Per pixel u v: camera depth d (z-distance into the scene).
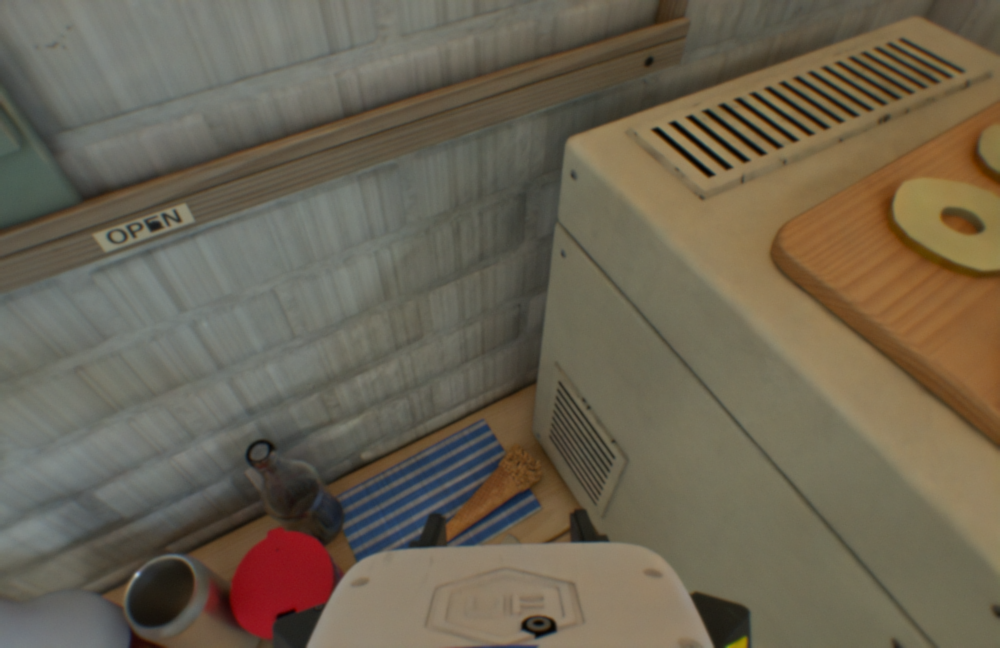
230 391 0.505
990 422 0.250
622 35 0.433
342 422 0.631
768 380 0.303
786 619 0.376
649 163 0.370
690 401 0.377
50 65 0.278
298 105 0.354
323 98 0.359
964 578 0.242
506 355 0.698
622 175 0.364
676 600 0.149
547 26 0.405
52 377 0.406
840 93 0.416
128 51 0.290
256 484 0.631
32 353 0.382
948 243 0.298
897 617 0.286
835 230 0.312
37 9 0.260
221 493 0.607
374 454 0.711
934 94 0.410
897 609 0.286
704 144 0.375
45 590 0.574
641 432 0.456
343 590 0.163
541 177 0.513
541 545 0.185
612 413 0.490
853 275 0.293
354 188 0.419
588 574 0.163
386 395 0.632
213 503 0.613
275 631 0.182
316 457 0.649
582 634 0.132
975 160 0.345
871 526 0.278
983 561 0.231
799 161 0.372
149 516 0.577
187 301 0.416
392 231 0.471
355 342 0.543
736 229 0.335
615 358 0.447
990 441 0.256
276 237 0.415
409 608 0.148
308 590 0.510
